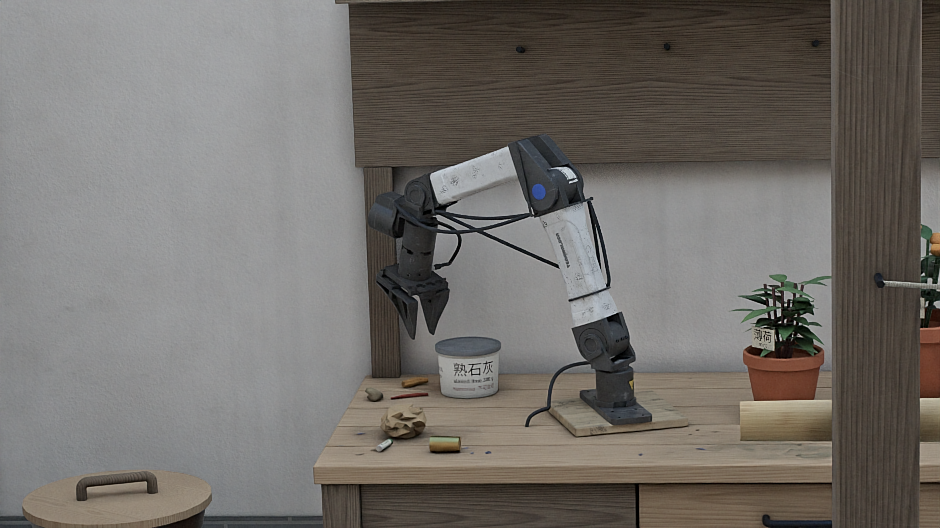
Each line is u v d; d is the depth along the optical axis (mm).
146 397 4333
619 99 4100
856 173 2228
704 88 4082
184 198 4252
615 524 3684
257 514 4357
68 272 4300
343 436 3859
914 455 2276
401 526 3718
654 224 4179
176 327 4301
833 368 2307
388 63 4126
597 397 3901
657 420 3835
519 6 4085
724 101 4083
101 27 4205
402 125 4146
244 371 4305
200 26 4187
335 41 4169
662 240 4183
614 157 4121
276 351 4292
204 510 4040
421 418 3832
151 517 3913
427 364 4269
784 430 2376
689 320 4207
